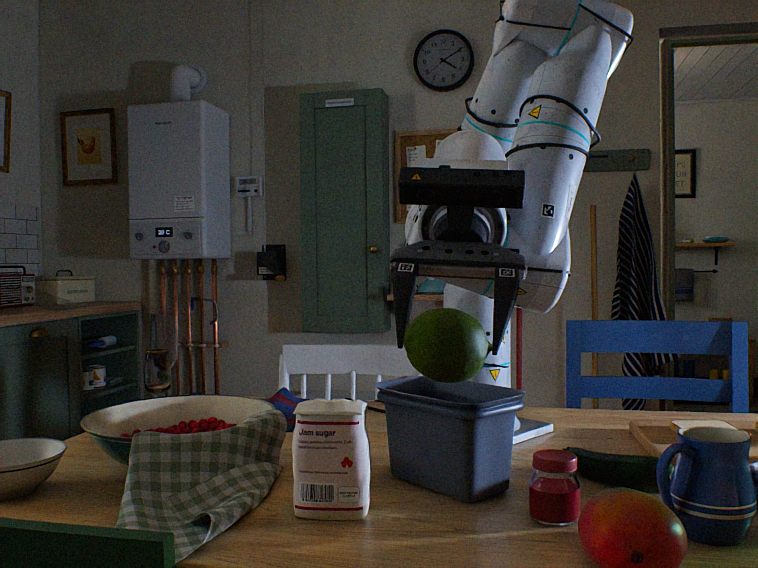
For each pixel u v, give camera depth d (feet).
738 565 2.198
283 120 10.273
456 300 3.889
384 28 9.853
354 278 9.619
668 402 9.259
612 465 2.999
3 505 2.835
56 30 11.162
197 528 2.592
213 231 9.915
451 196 2.130
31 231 11.091
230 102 10.466
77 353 9.391
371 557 2.335
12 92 10.674
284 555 2.356
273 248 10.356
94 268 11.152
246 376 10.581
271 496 2.966
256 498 2.828
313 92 10.145
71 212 11.217
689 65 13.645
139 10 10.779
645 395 5.028
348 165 9.575
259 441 3.165
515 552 2.357
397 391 3.049
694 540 2.402
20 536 1.717
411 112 9.810
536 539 2.465
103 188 11.054
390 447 3.202
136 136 9.851
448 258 2.145
